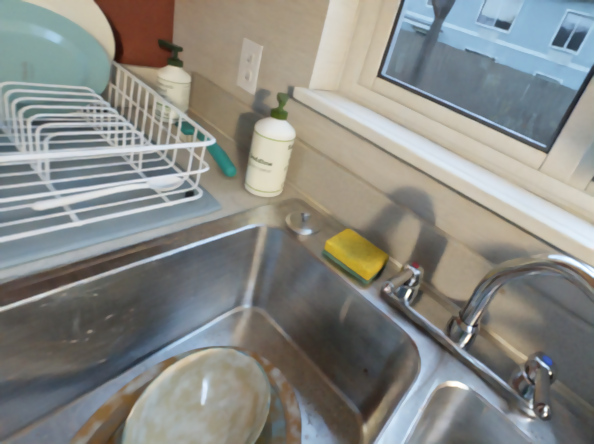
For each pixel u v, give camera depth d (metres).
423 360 0.413
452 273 0.522
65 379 0.395
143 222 0.463
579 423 0.410
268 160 0.591
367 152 0.603
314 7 0.618
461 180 0.480
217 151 0.653
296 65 0.668
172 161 0.568
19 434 0.381
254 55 0.728
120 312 0.412
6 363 0.341
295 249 0.544
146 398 0.382
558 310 0.443
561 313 0.441
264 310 0.604
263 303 0.603
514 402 0.396
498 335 0.495
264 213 0.577
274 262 0.574
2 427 0.367
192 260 0.468
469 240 0.519
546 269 0.327
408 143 0.544
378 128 0.565
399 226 0.564
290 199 0.643
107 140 0.578
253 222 0.545
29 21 0.481
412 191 0.563
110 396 0.428
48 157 0.341
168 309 0.470
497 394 0.405
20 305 0.327
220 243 0.498
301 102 0.676
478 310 0.419
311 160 0.657
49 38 0.500
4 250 0.367
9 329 0.329
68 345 0.380
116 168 0.550
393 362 0.458
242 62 0.756
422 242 0.544
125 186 0.457
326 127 0.649
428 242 0.538
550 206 0.495
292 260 0.551
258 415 0.412
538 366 0.386
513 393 0.396
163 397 0.407
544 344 0.459
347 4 0.632
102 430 0.385
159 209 0.496
